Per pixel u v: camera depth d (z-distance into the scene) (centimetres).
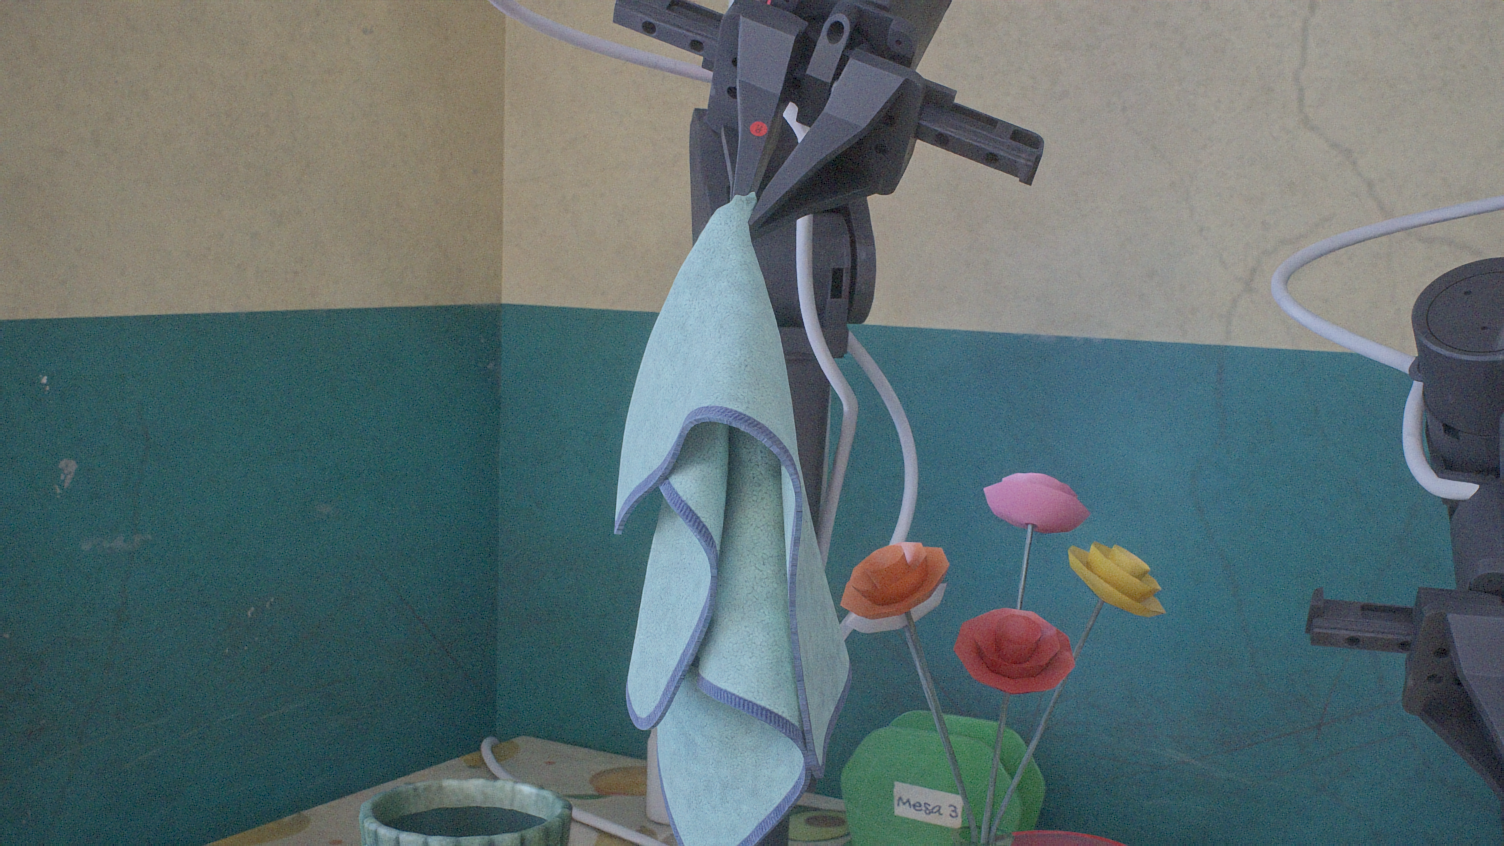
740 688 65.4
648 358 68.6
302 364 140.3
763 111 69.7
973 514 137.6
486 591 160.2
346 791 147.8
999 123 72.2
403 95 147.1
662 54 148.8
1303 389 124.5
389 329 147.8
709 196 98.3
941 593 82.5
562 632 158.3
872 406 141.3
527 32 155.6
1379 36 120.3
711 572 64.8
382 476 148.4
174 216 129.2
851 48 72.9
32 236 119.8
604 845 130.3
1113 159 130.1
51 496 122.5
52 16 119.7
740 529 66.9
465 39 152.6
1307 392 124.4
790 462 61.7
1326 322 88.0
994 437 136.3
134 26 125.1
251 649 138.2
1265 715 127.4
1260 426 126.1
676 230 149.4
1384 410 121.9
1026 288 134.2
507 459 160.0
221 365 133.7
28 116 118.8
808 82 71.6
